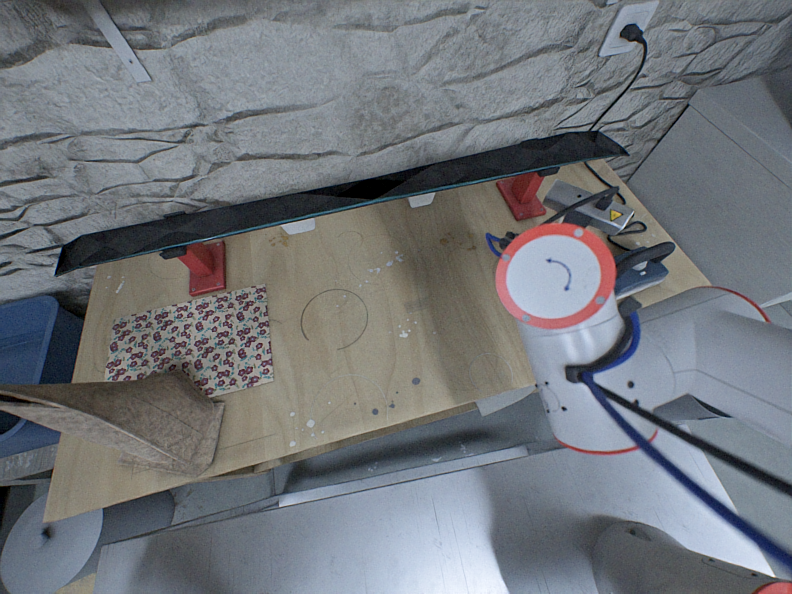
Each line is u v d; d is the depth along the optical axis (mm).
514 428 1307
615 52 694
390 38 571
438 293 701
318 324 674
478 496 504
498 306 682
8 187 623
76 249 611
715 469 1219
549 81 726
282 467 1265
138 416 434
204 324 679
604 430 236
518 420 1321
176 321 684
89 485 546
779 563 80
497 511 494
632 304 234
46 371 762
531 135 850
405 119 715
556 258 224
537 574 457
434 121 739
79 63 493
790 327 1475
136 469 555
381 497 507
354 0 512
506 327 659
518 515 491
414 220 801
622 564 421
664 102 870
